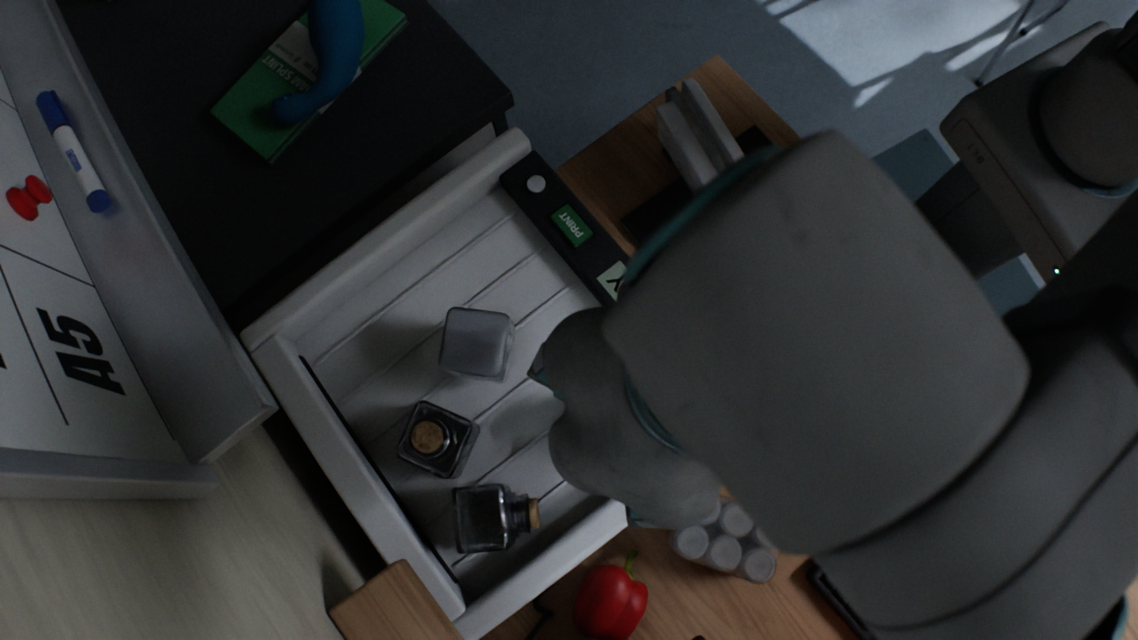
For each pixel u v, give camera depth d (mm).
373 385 650
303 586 487
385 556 572
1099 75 588
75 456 308
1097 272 159
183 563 369
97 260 469
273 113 706
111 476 327
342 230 748
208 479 424
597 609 698
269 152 726
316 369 658
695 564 767
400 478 624
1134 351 131
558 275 663
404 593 486
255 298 737
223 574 400
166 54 800
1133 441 129
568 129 1720
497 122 790
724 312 136
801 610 744
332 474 593
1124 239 161
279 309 633
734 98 904
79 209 481
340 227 740
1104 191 659
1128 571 128
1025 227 703
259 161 748
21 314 346
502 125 803
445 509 615
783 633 740
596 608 698
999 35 1707
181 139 766
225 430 431
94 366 390
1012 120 688
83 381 367
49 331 365
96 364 394
